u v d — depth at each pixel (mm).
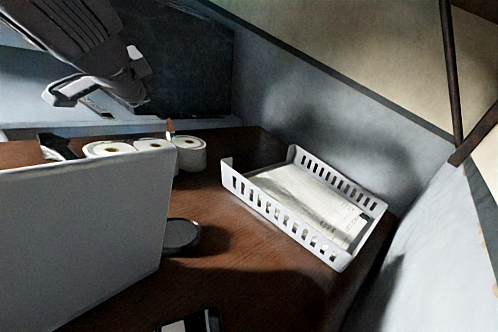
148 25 471
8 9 130
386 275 324
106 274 187
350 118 610
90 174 100
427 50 462
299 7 544
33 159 317
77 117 460
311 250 395
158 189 145
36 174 84
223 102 733
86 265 155
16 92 444
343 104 602
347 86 575
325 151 700
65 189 97
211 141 550
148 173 127
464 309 110
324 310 323
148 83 531
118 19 171
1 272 108
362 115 591
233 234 360
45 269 128
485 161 241
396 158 599
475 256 133
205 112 700
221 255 323
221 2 639
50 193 94
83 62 185
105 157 102
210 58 616
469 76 449
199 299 266
